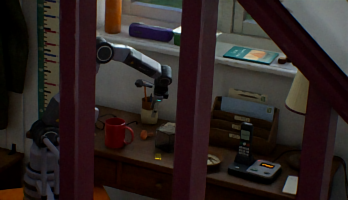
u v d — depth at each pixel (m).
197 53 0.647
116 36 3.540
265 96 3.271
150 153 3.206
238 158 3.107
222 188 3.054
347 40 0.582
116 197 3.799
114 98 3.633
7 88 3.763
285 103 3.088
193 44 0.646
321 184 0.640
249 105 3.284
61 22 0.691
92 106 0.738
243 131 3.072
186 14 0.641
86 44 0.706
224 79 3.380
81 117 0.723
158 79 3.038
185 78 0.659
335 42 0.579
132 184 3.219
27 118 3.871
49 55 3.705
